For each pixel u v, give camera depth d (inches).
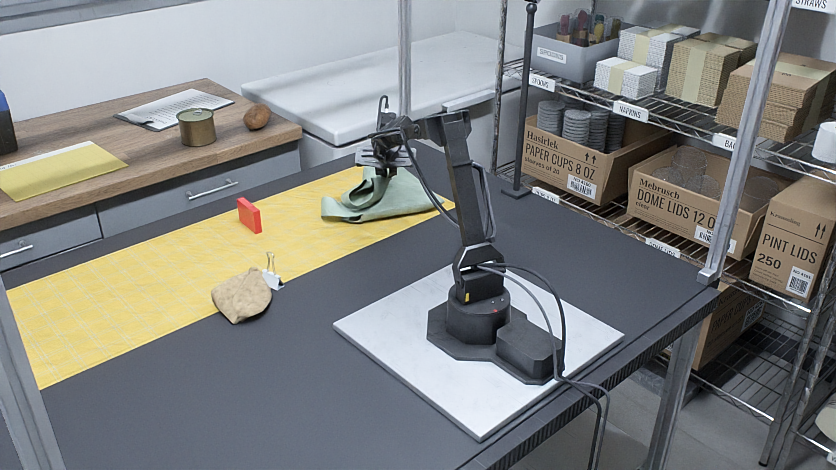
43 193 74.19
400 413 51.72
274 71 113.09
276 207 77.55
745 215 84.78
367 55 118.44
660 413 75.12
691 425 95.68
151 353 57.18
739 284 91.95
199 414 51.55
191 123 82.84
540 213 76.74
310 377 54.89
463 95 104.18
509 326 55.76
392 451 48.71
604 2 109.63
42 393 53.30
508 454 49.03
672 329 60.26
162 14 98.17
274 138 87.67
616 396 100.26
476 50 121.03
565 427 82.75
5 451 48.57
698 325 69.14
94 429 50.29
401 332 58.49
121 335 59.02
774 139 78.40
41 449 26.70
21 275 66.42
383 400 52.83
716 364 106.03
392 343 57.31
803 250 78.22
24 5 20.78
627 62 91.28
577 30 103.17
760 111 58.40
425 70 112.04
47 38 89.93
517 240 72.03
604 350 56.97
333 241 71.66
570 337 58.03
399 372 54.42
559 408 52.37
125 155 82.22
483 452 48.82
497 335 54.82
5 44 87.14
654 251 70.38
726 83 86.25
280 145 89.81
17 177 77.08
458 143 55.05
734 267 93.18
